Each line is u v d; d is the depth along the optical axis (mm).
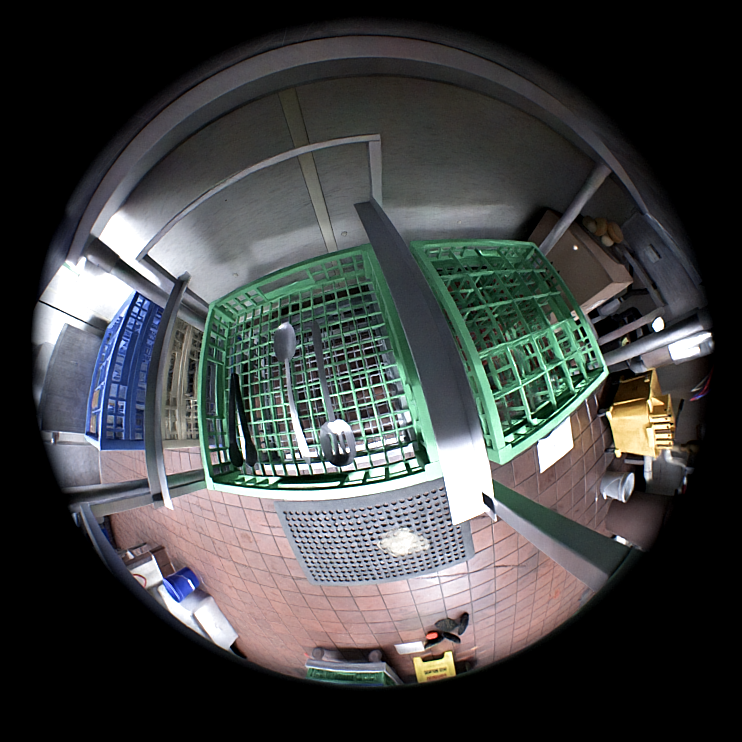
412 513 539
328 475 296
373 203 257
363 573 420
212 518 502
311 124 156
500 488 104
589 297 287
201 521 480
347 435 320
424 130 194
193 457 638
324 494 215
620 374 568
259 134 138
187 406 432
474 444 132
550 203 336
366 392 739
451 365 160
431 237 560
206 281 440
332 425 328
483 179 315
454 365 153
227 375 392
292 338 390
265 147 172
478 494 116
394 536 501
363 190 354
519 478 534
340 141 136
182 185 143
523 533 52
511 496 85
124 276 116
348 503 573
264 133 141
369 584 392
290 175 261
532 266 414
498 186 329
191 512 493
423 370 160
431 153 255
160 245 225
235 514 533
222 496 567
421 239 565
